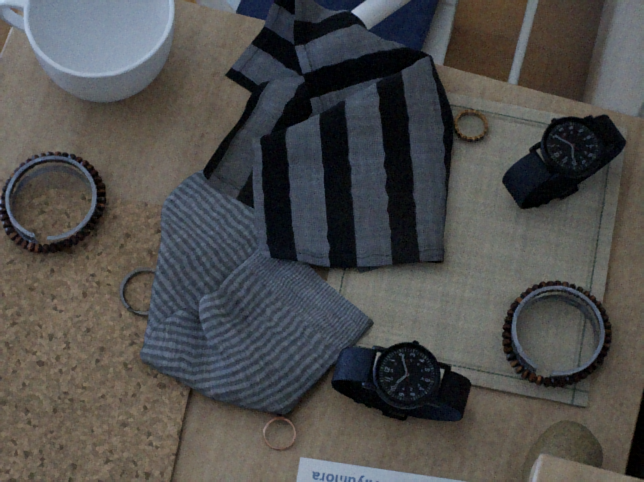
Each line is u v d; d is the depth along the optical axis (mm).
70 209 994
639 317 977
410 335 969
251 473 942
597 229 993
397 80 1000
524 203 985
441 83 1011
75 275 979
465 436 951
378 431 952
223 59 1035
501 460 946
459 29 2008
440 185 989
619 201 1003
